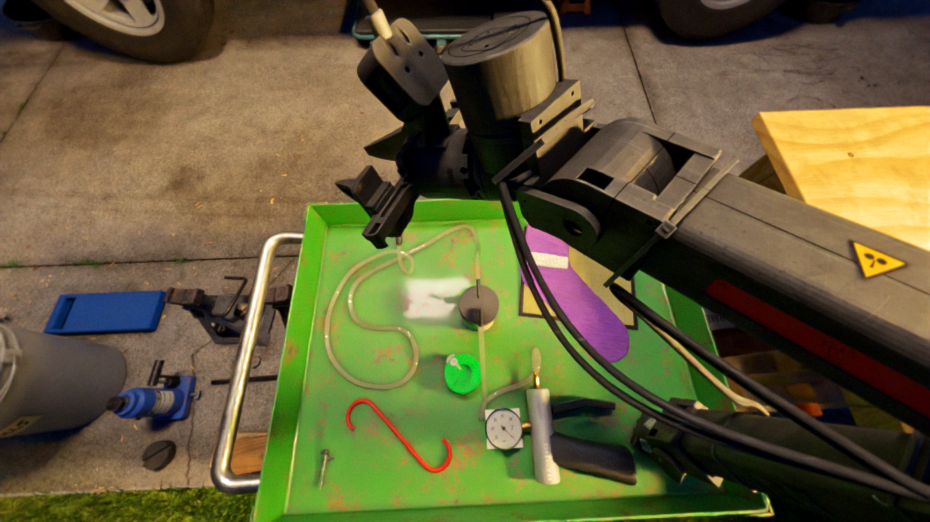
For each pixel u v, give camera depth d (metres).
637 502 0.430
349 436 0.480
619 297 0.200
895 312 0.119
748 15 1.530
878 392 0.134
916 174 0.427
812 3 1.682
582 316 0.543
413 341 0.533
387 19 1.635
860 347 0.126
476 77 0.170
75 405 0.937
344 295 0.564
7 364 0.787
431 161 0.250
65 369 0.904
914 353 0.115
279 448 0.439
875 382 0.133
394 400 0.499
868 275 0.127
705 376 0.252
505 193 0.194
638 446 0.465
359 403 0.497
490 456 0.469
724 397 0.444
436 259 0.589
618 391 0.188
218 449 0.420
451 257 0.591
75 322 1.106
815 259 0.133
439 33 1.618
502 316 0.549
